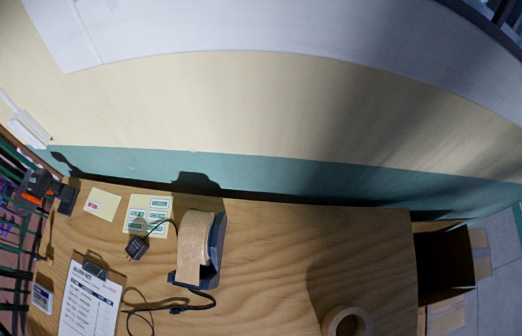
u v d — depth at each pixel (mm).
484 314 728
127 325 323
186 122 301
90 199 479
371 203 546
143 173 490
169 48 167
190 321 349
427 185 417
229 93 245
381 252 426
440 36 115
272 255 430
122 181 566
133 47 162
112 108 271
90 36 140
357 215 476
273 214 478
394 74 186
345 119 266
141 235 440
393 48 143
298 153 353
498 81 122
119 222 452
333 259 423
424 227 584
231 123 297
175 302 368
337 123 275
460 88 154
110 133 335
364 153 332
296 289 392
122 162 444
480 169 318
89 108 268
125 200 484
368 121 262
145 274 393
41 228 1063
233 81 228
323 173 409
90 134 339
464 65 128
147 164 441
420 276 714
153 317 344
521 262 849
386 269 404
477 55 112
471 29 94
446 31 108
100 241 421
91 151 405
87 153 417
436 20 104
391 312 348
